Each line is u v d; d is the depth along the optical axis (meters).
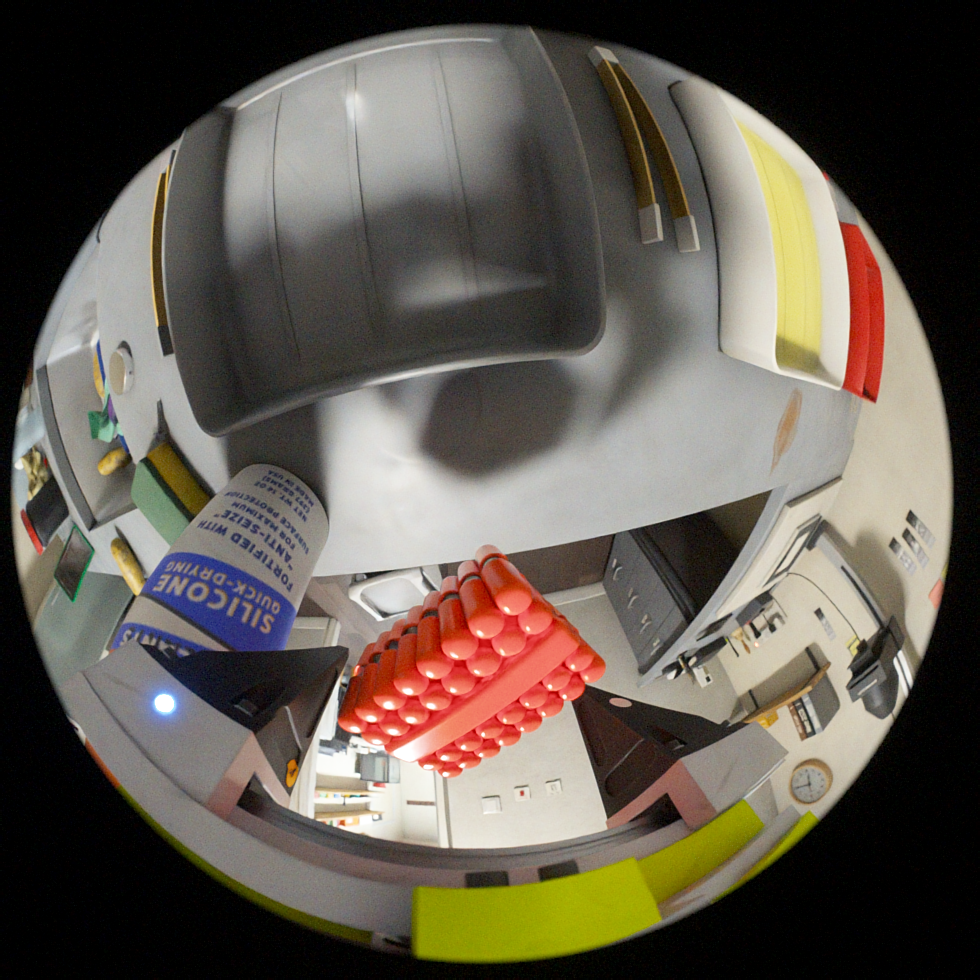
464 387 0.134
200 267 0.054
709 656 0.885
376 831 1.609
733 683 0.910
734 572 0.549
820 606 0.470
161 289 0.055
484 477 0.165
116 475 0.223
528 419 0.147
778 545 0.454
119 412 0.087
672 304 0.111
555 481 0.172
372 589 1.051
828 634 0.388
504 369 0.131
